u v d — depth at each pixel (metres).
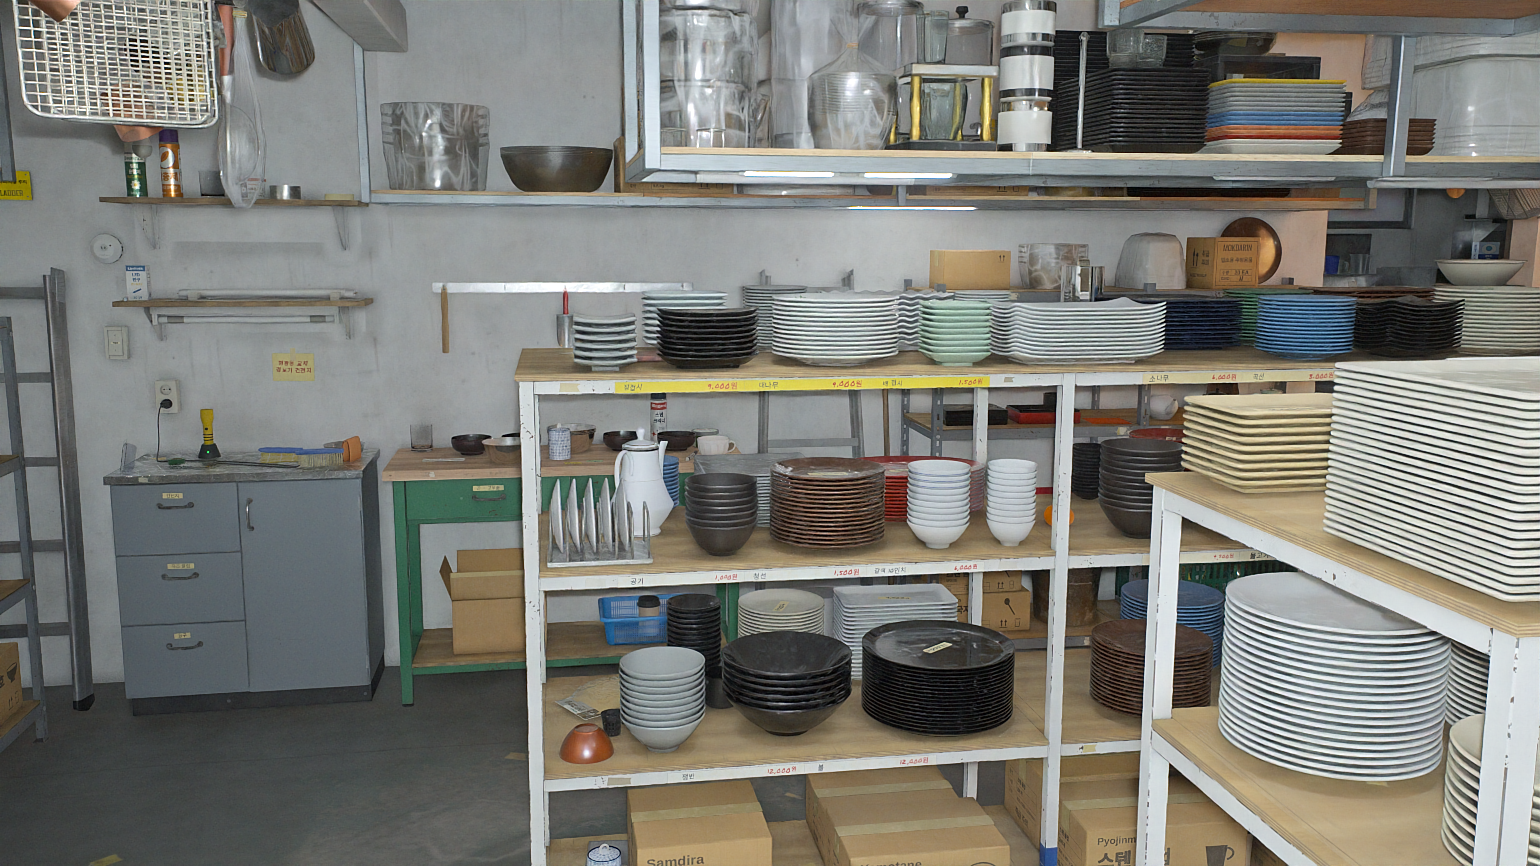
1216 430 1.611
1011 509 2.782
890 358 2.895
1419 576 1.217
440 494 4.498
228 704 4.568
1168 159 2.484
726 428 5.111
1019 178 3.028
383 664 4.969
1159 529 1.713
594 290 4.932
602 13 4.782
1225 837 2.998
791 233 5.033
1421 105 2.753
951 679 2.848
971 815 3.057
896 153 2.389
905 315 3.050
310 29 4.618
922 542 2.860
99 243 4.568
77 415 4.686
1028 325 2.708
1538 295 2.914
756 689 2.772
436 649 4.739
